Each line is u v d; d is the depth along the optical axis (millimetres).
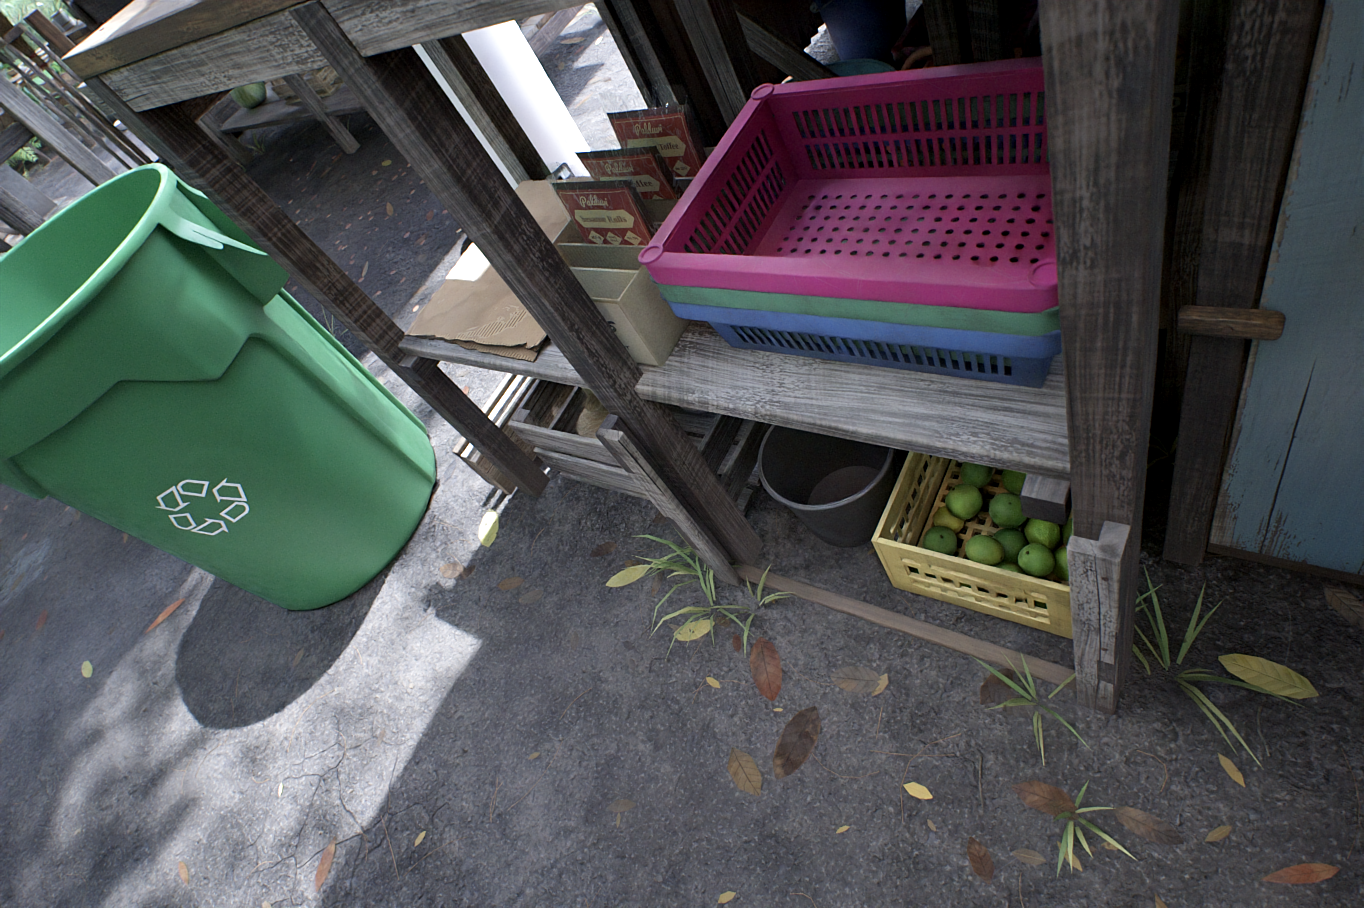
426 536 1666
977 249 767
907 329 675
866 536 1190
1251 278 593
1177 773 874
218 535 1414
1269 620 923
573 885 1091
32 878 1564
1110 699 892
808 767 1052
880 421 766
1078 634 781
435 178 705
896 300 650
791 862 990
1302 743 843
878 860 950
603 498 1510
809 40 2088
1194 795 856
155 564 2075
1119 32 327
